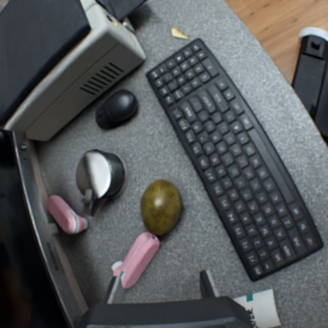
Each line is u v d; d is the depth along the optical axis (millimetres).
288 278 360
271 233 361
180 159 460
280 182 362
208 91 423
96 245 536
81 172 490
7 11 527
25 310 281
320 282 334
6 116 469
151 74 470
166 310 141
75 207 570
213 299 148
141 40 518
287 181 363
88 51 404
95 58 429
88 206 475
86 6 400
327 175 346
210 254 423
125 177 498
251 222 380
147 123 496
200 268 429
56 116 538
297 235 343
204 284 189
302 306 342
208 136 421
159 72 470
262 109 399
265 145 377
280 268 353
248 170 384
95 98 548
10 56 473
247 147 388
